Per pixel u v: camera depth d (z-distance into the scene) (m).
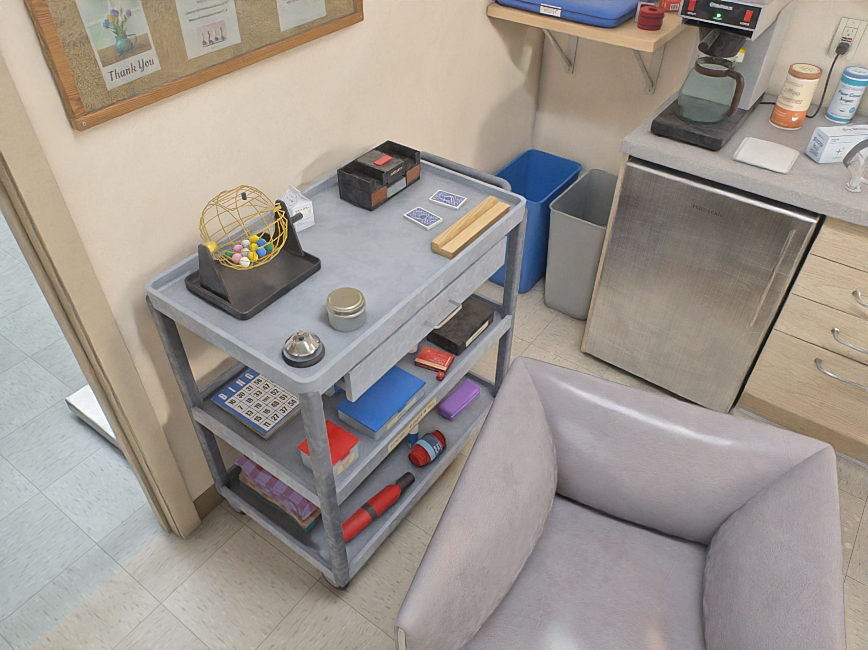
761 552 1.212
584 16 1.992
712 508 1.370
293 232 1.481
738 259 1.932
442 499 2.071
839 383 1.999
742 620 1.152
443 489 2.099
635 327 2.299
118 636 1.749
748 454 1.351
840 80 1.994
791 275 1.868
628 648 1.255
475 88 2.306
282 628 1.768
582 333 2.653
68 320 1.409
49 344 2.580
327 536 1.572
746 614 1.152
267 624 1.776
